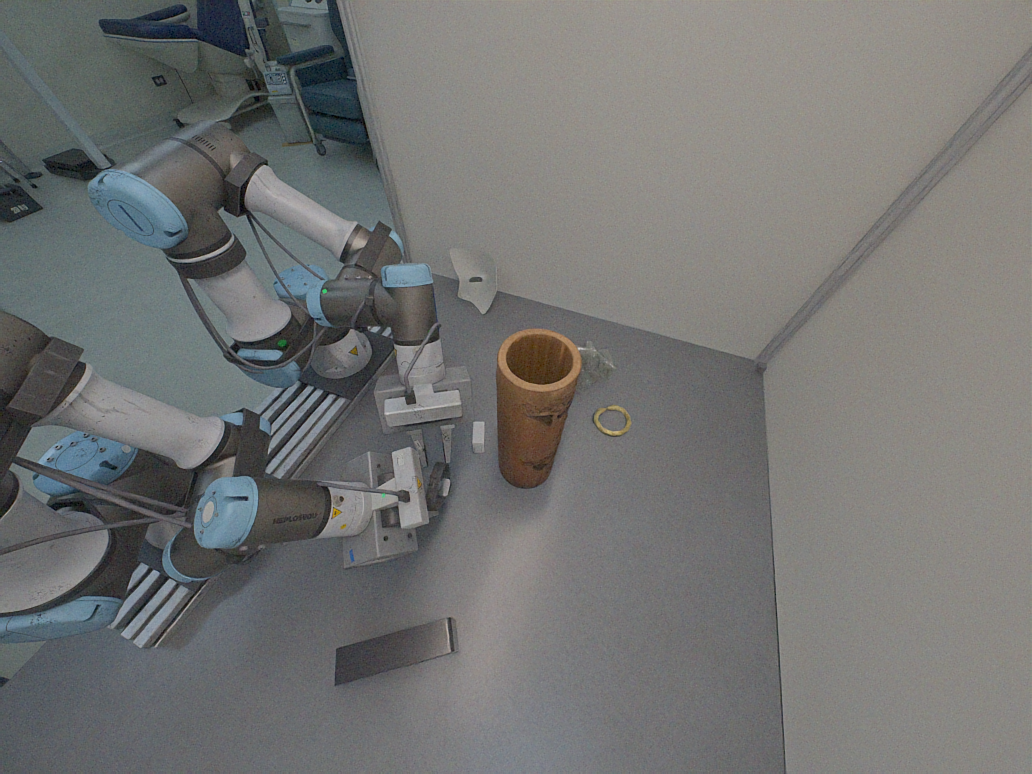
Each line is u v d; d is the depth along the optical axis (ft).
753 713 1.538
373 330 2.721
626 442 2.331
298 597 1.762
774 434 2.300
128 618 1.615
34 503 0.942
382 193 9.443
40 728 1.458
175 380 5.554
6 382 0.826
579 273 2.800
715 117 1.810
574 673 1.607
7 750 1.417
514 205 2.572
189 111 11.531
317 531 1.205
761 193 1.978
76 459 1.305
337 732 1.473
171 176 1.185
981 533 1.054
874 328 1.742
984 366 1.195
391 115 2.410
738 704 1.555
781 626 1.708
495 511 2.040
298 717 1.498
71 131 8.775
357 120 11.177
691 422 2.436
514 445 1.701
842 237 1.991
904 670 1.135
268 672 1.585
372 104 2.377
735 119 1.788
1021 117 1.346
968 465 1.146
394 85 2.260
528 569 1.862
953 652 1.027
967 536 1.086
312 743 1.452
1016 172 1.298
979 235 1.361
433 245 3.135
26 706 1.497
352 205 9.019
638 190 2.197
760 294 2.400
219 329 6.251
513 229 2.723
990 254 1.296
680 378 2.671
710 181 2.024
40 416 0.867
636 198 2.236
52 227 8.115
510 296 3.208
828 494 1.688
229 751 1.432
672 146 1.967
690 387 2.621
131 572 1.302
